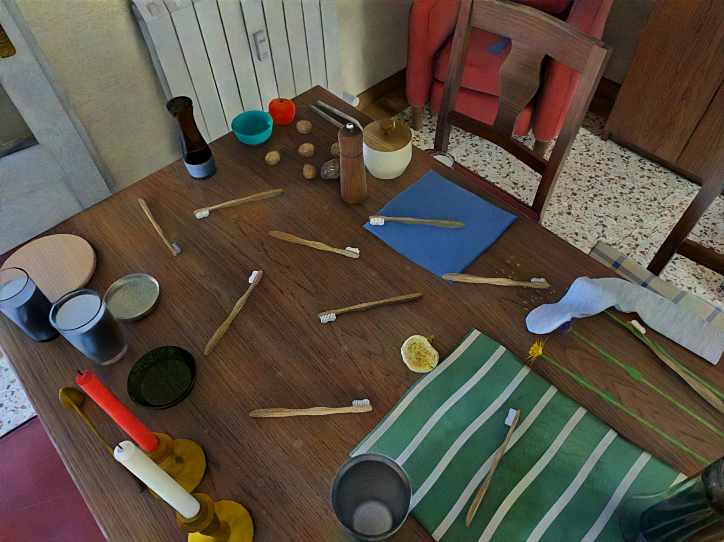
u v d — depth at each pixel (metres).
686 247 1.223
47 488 1.046
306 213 1.080
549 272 0.968
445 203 1.082
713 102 1.894
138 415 0.823
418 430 0.792
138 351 0.894
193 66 1.704
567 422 0.791
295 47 1.944
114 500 0.746
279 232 1.032
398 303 0.936
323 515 0.725
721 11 1.722
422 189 1.108
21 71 1.325
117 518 0.731
